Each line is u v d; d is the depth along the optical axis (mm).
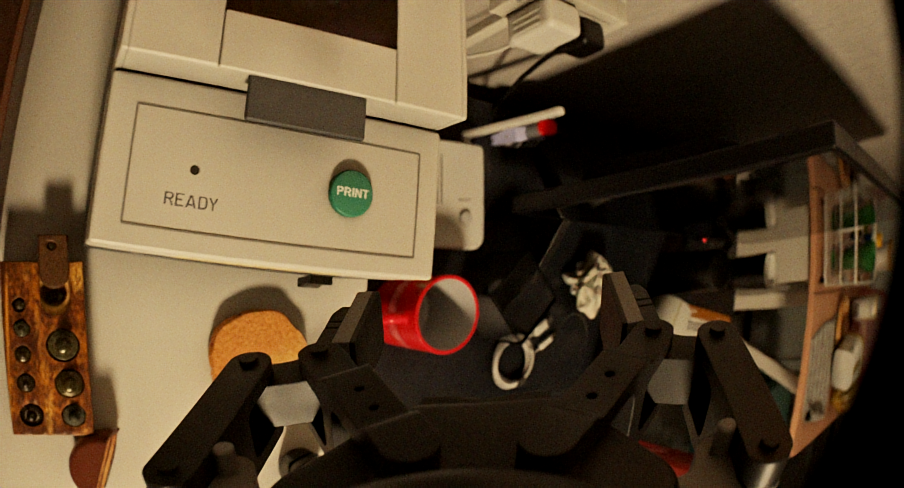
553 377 705
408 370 647
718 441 77
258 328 394
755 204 479
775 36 460
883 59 397
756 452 65
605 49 603
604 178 524
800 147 299
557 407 97
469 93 815
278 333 397
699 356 107
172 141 289
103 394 369
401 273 311
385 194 316
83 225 387
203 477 115
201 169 291
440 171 665
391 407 116
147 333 385
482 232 669
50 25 405
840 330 760
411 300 574
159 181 284
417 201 321
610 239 777
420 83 305
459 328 595
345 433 133
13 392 330
